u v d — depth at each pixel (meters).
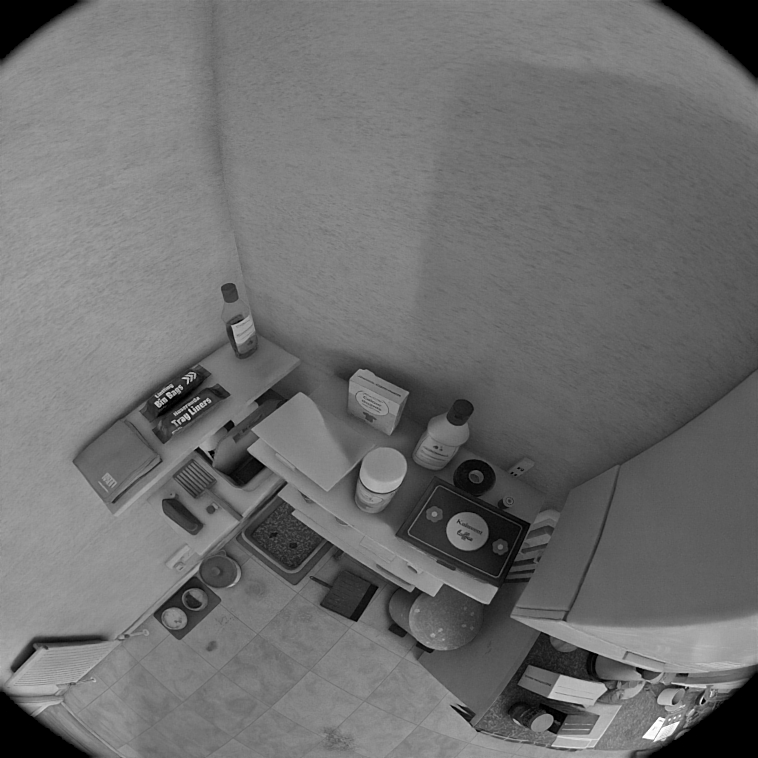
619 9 0.082
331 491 0.589
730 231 0.177
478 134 0.270
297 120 0.365
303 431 0.571
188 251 0.578
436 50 0.214
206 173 0.495
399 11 0.188
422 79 0.249
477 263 0.389
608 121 0.188
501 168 0.286
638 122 0.171
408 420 0.708
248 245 0.643
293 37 0.257
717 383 0.272
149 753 0.543
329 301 0.620
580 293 0.331
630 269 0.275
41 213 0.300
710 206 0.178
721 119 0.112
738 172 0.135
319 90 0.313
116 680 0.874
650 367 0.326
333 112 0.331
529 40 0.163
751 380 0.219
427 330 0.524
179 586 1.339
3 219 0.251
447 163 0.315
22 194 0.256
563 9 0.116
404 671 1.174
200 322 0.717
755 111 0.074
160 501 0.861
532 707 0.475
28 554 0.496
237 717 0.898
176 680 0.983
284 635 1.267
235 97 0.375
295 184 0.457
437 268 0.430
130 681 0.899
